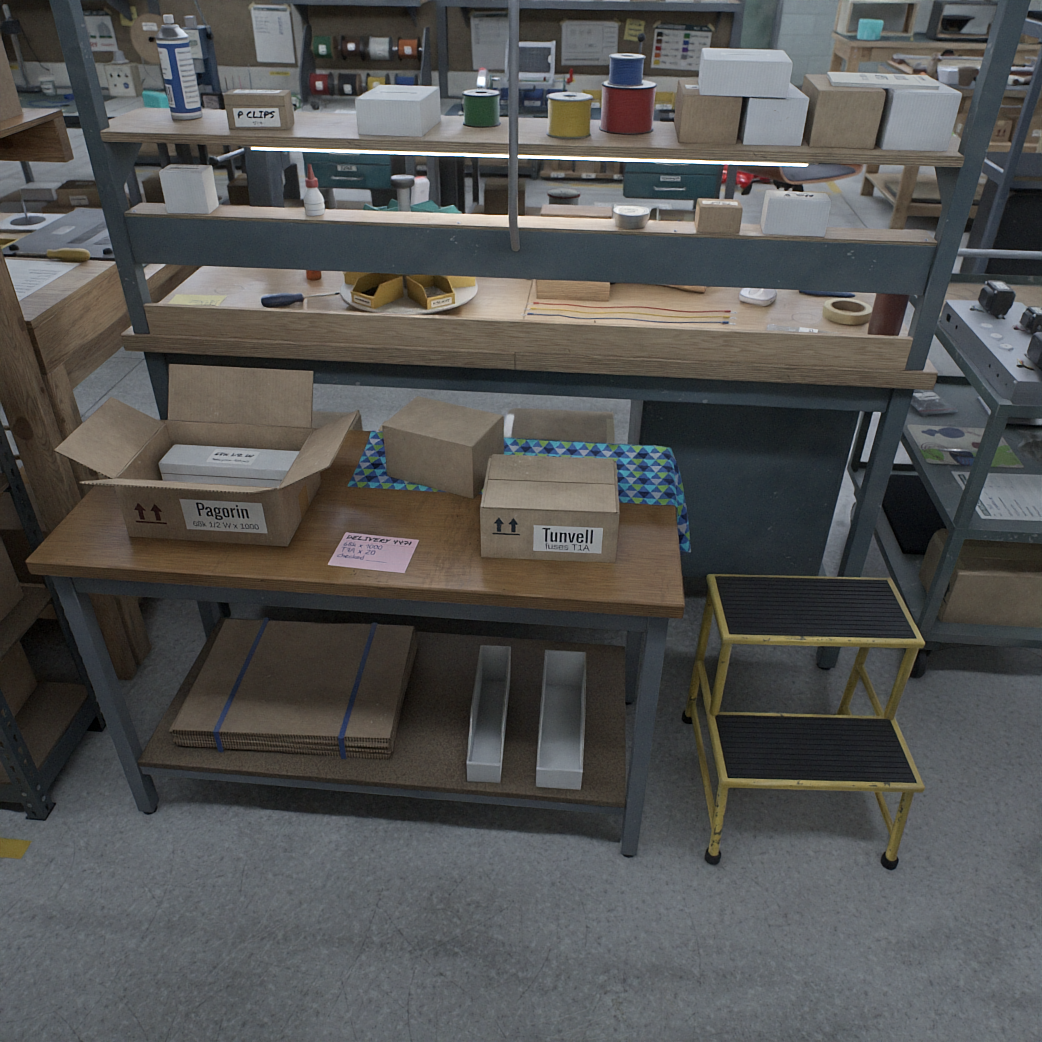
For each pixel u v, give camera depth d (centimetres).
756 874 188.2
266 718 191.4
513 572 154.1
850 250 174.9
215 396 171.9
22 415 189.9
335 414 288.3
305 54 436.2
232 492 142.1
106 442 161.1
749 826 198.2
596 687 208.6
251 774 188.2
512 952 173.7
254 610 258.1
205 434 173.6
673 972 170.6
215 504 155.9
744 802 203.5
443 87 460.6
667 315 211.2
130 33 462.6
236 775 189.2
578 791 183.8
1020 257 254.9
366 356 196.4
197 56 426.1
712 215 174.7
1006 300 215.7
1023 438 244.1
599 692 207.3
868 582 193.3
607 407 366.4
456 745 193.7
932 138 164.7
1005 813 201.6
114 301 214.6
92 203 471.9
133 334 199.3
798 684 235.0
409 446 173.1
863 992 167.7
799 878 187.5
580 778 182.0
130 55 468.6
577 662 203.7
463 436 169.6
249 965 171.1
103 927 177.3
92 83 171.1
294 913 180.1
